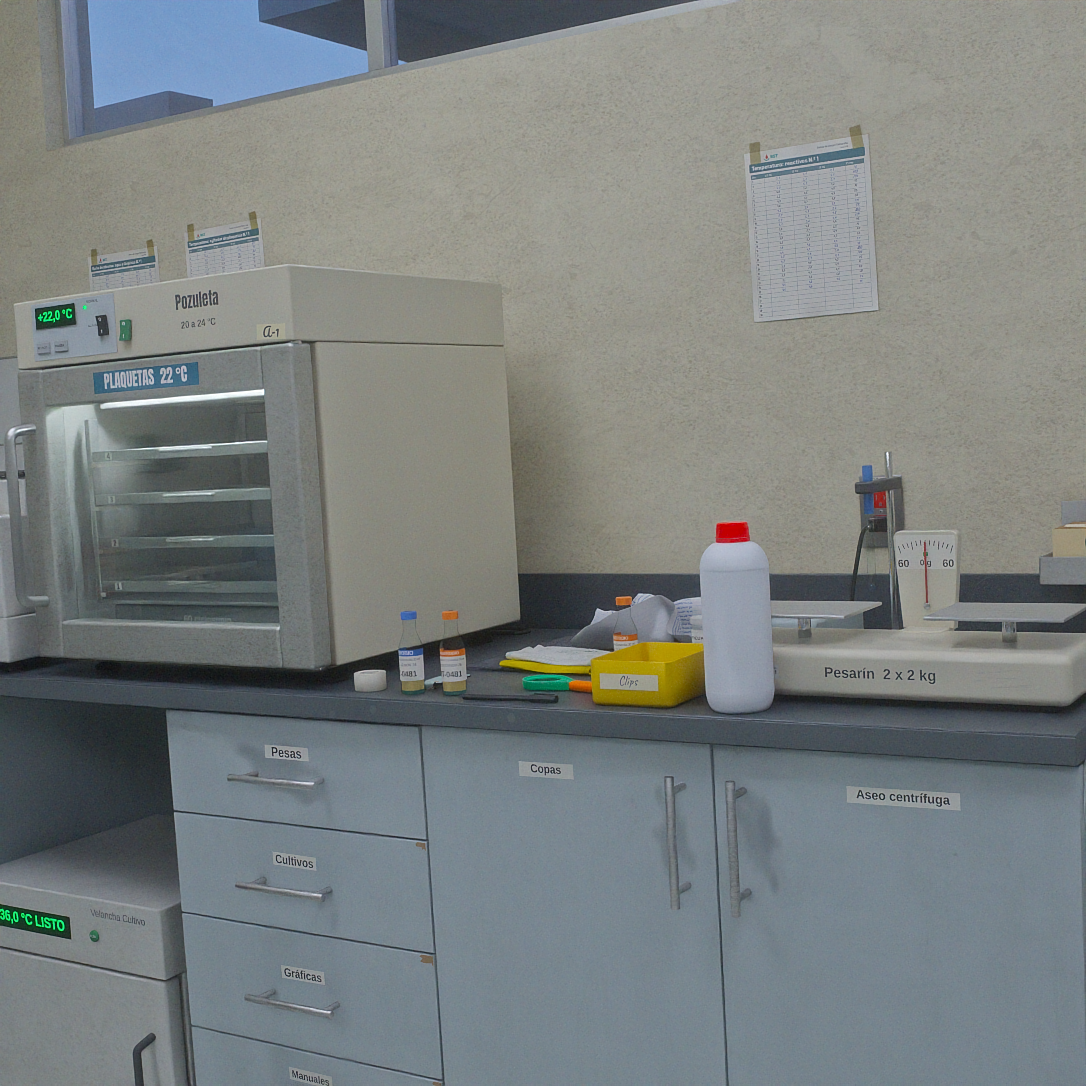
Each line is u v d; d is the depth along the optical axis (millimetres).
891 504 2298
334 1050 2295
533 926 2083
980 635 1952
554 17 5372
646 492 2701
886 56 2407
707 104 2575
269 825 2323
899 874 1800
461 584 2555
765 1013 1909
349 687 2271
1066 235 2287
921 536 2036
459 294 2561
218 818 2379
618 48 2653
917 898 1791
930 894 1782
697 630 2381
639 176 2654
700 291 2613
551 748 2042
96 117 5013
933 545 2028
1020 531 2363
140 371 2368
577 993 2055
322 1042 2306
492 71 2792
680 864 1954
